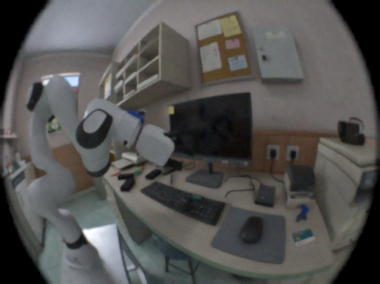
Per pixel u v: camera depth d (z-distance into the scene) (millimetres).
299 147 463
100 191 1477
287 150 507
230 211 369
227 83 679
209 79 732
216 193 505
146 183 640
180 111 689
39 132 133
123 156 1062
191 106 639
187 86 797
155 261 676
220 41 619
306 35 238
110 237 371
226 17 532
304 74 360
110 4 548
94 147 186
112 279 163
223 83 695
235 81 646
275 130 547
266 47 411
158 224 338
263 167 622
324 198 202
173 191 520
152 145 303
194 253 228
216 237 269
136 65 815
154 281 476
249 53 532
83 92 1442
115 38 1307
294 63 338
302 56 328
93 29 808
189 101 639
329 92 256
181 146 323
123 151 1187
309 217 188
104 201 1457
